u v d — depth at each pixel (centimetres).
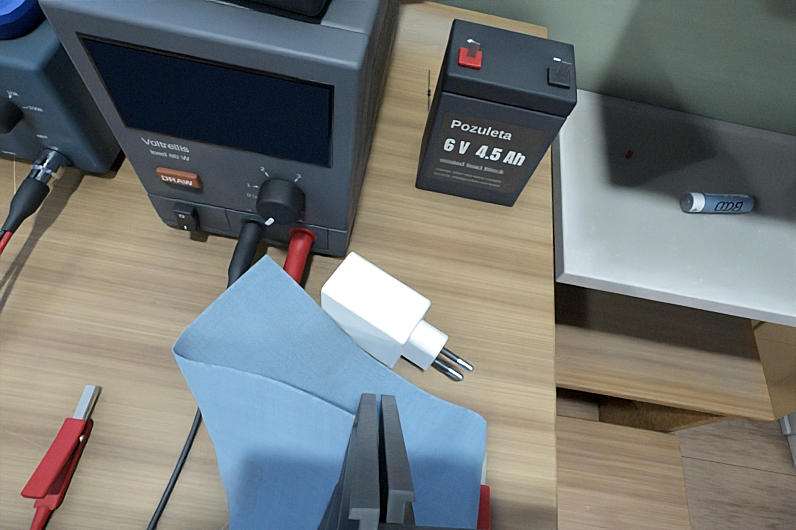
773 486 102.3
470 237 31.5
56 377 24.0
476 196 32.5
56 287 26.1
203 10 16.4
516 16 44.7
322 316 24.9
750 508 99.4
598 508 74.5
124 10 15.9
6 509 21.2
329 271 28.9
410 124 35.4
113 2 16.0
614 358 65.0
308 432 18.5
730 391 65.2
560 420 80.2
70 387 23.9
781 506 100.5
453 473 22.5
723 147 49.6
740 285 41.5
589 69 48.6
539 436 26.0
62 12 15.8
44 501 21.1
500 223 32.4
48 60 22.4
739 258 43.0
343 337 25.7
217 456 21.9
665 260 41.6
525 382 27.4
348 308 22.9
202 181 23.5
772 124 51.5
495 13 44.8
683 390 64.3
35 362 24.2
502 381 27.2
